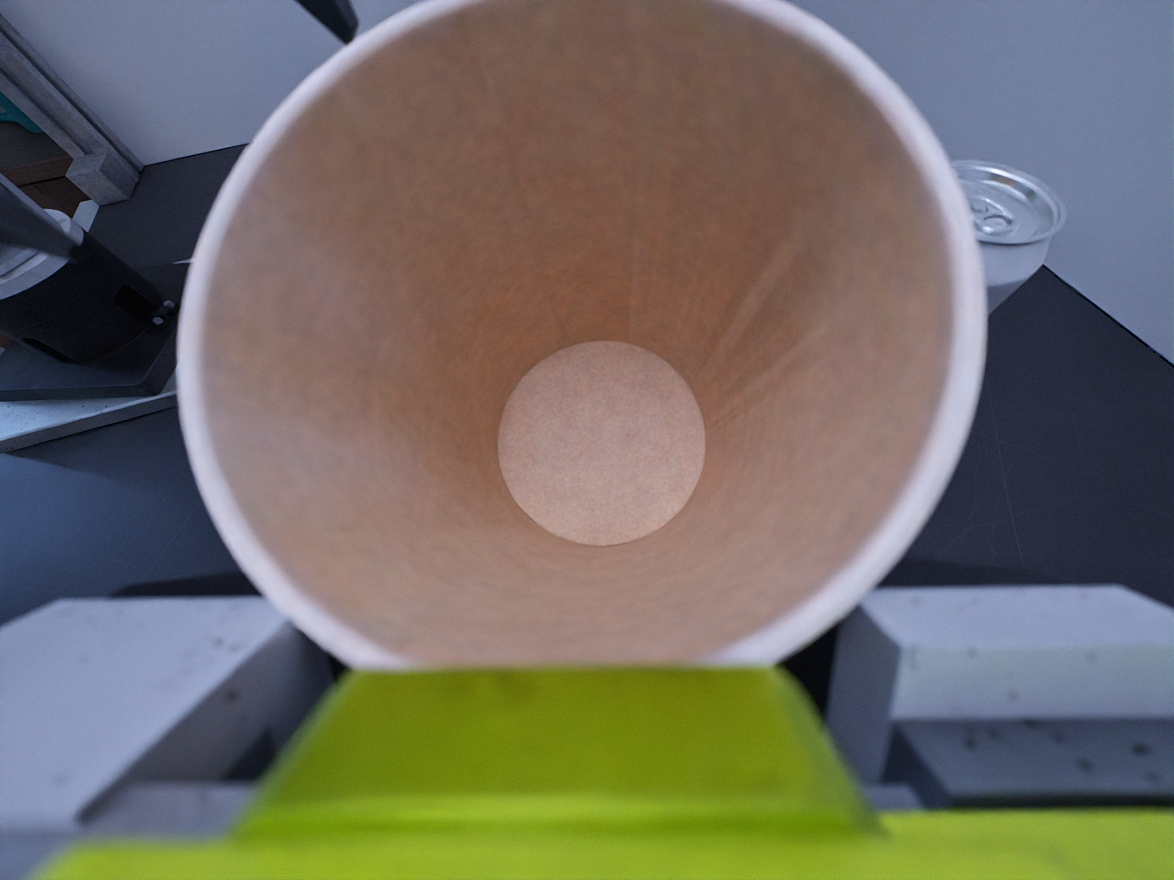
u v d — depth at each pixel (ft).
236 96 1.638
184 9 1.422
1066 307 1.094
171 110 1.616
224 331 0.221
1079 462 0.891
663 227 0.374
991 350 1.043
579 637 0.220
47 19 1.355
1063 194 1.087
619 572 0.376
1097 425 0.930
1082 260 1.089
